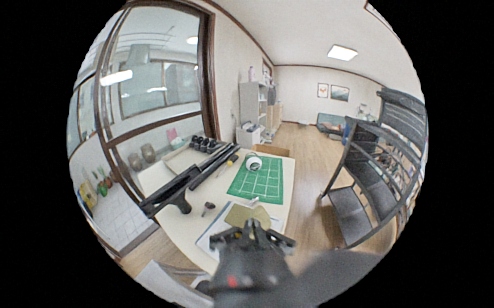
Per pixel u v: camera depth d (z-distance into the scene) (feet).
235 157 1.760
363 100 6.580
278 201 0.993
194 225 0.704
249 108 4.789
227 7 1.912
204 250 0.477
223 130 4.150
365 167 1.562
